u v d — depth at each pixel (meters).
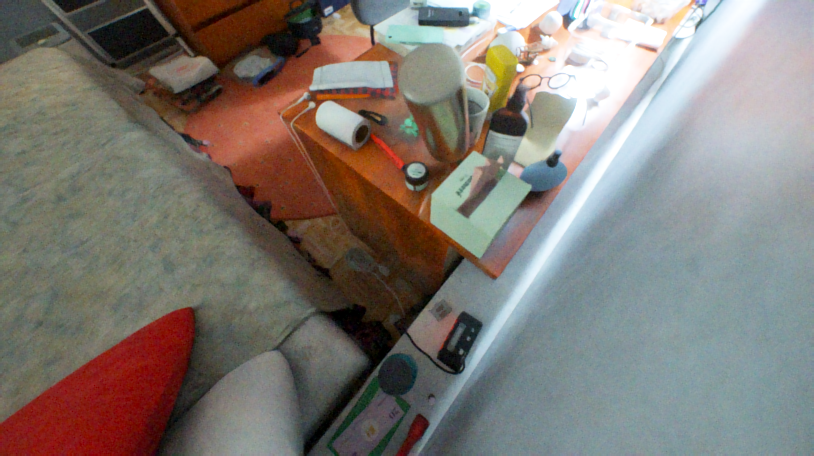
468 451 0.363
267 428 0.375
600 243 0.451
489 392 0.452
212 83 1.741
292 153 1.539
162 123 1.316
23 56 1.132
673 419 0.142
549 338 0.373
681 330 0.176
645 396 0.167
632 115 1.085
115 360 0.497
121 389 0.416
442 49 0.336
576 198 0.914
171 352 0.513
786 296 0.132
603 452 0.168
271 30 1.944
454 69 0.329
